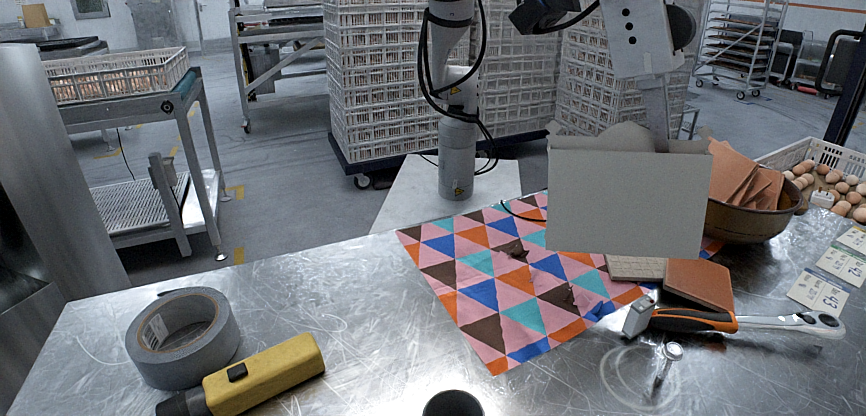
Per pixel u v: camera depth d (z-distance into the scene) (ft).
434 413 0.916
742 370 1.206
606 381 1.206
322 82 16.603
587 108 8.546
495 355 1.317
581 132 8.649
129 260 5.569
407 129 8.258
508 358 1.305
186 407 0.954
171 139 10.378
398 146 8.025
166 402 0.956
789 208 1.863
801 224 2.071
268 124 11.652
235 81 16.947
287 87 15.836
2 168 2.570
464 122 2.928
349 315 1.473
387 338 1.378
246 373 1.058
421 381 1.214
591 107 8.636
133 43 21.531
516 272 1.742
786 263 1.743
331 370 1.232
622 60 1.276
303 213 7.196
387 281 1.670
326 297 1.556
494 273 1.736
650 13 1.171
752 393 1.121
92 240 3.347
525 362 1.291
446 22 2.439
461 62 8.192
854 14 17.312
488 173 3.681
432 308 1.532
